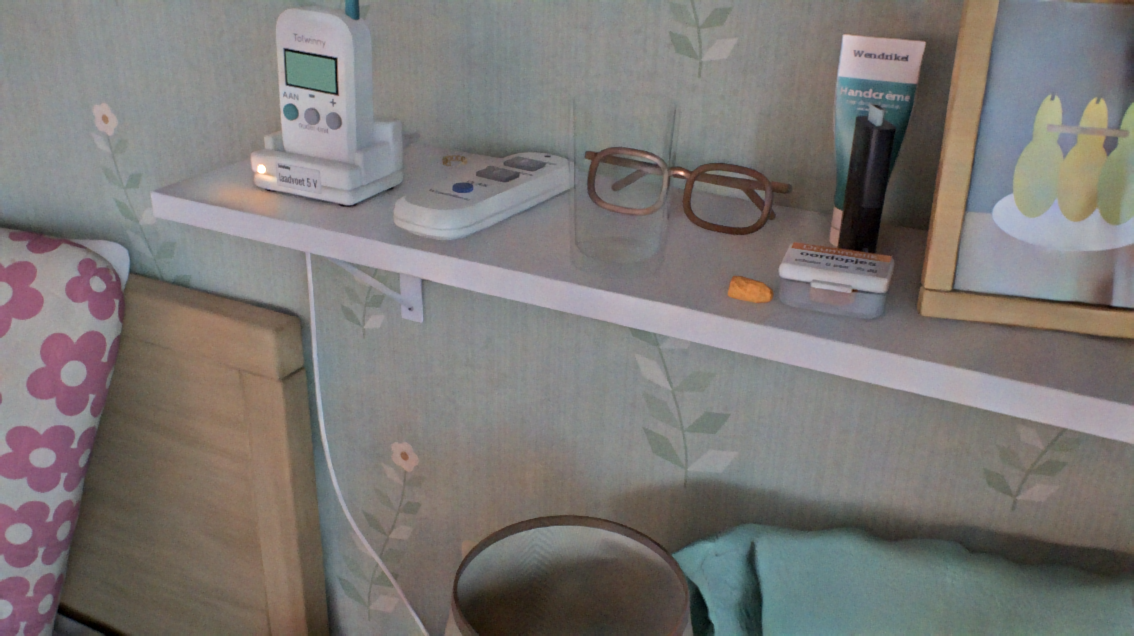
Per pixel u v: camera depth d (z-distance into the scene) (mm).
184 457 989
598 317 540
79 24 902
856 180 540
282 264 897
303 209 636
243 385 911
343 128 637
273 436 918
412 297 839
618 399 788
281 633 1023
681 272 559
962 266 505
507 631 728
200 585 1057
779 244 603
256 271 915
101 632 1183
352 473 956
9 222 1052
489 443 865
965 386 464
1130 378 458
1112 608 598
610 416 797
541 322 794
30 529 866
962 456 679
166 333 927
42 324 866
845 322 505
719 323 509
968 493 687
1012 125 487
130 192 952
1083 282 496
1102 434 445
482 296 811
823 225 637
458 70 745
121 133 929
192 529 1027
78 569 1155
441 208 590
